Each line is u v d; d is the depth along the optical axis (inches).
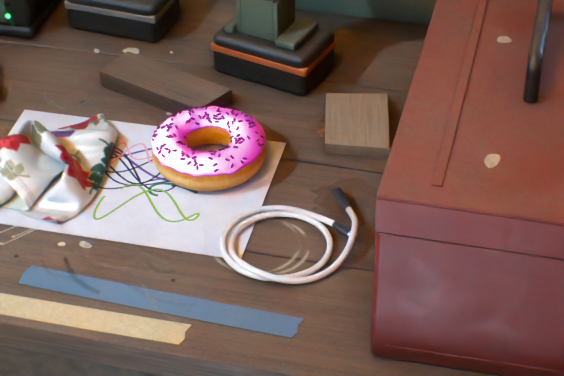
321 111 52.24
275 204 47.79
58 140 48.43
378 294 40.15
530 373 40.55
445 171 38.74
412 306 40.10
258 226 46.84
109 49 56.03
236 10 52.90
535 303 38.87
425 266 39.06
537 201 37.65
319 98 52.94
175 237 46.33
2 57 55.69
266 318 43.15
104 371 44.60
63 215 46.98
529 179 38.45
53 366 45.11
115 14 55.89
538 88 41.32
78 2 56.23
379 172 49.24
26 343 43.43
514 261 38.15
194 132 49.51
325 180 48.84
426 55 43.68
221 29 53.69
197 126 49.49
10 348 45.14
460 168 38.90
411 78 54.02
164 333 42.65
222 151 47.89
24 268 45.19
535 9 45.98
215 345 42.24
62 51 55.96
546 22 42.69
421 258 38.92
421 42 56.15
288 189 48.45
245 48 52.91
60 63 55.23
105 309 43.58
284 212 47.01
